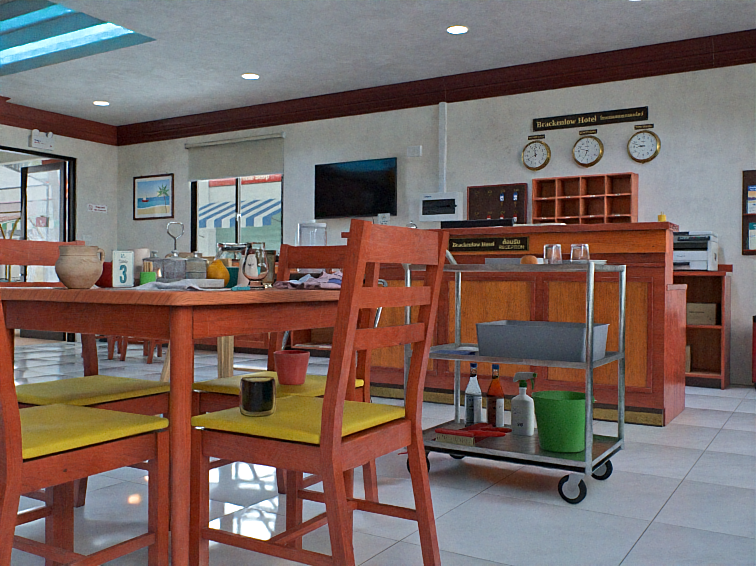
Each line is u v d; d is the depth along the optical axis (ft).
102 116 28.414
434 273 5.999
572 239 13.625
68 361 22.377
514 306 14.309
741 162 18.444
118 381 7.550
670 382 13.393
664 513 8.155
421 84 22.951
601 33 18.462
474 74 21.980
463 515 8.036
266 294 5.678
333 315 6.696
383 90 23.674
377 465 10.167
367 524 7.723
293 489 6.726
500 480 9.462
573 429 8.860
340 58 20.712
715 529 7.642
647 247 12.933
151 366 21.271
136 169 29.993
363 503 6.378
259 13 17.234
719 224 18.709
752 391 17.252
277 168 26.095
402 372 15.587
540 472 9.856
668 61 19.286
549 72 20.914
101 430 5.168
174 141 28.855
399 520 7.857
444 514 8.068
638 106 19.735
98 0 16.495
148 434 5.505
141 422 5.476
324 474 5.066
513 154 21.574
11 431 4.534
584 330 8.505
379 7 16.800
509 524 7.752
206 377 19.010
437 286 6.041
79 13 20.866
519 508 8.298
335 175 24.541
